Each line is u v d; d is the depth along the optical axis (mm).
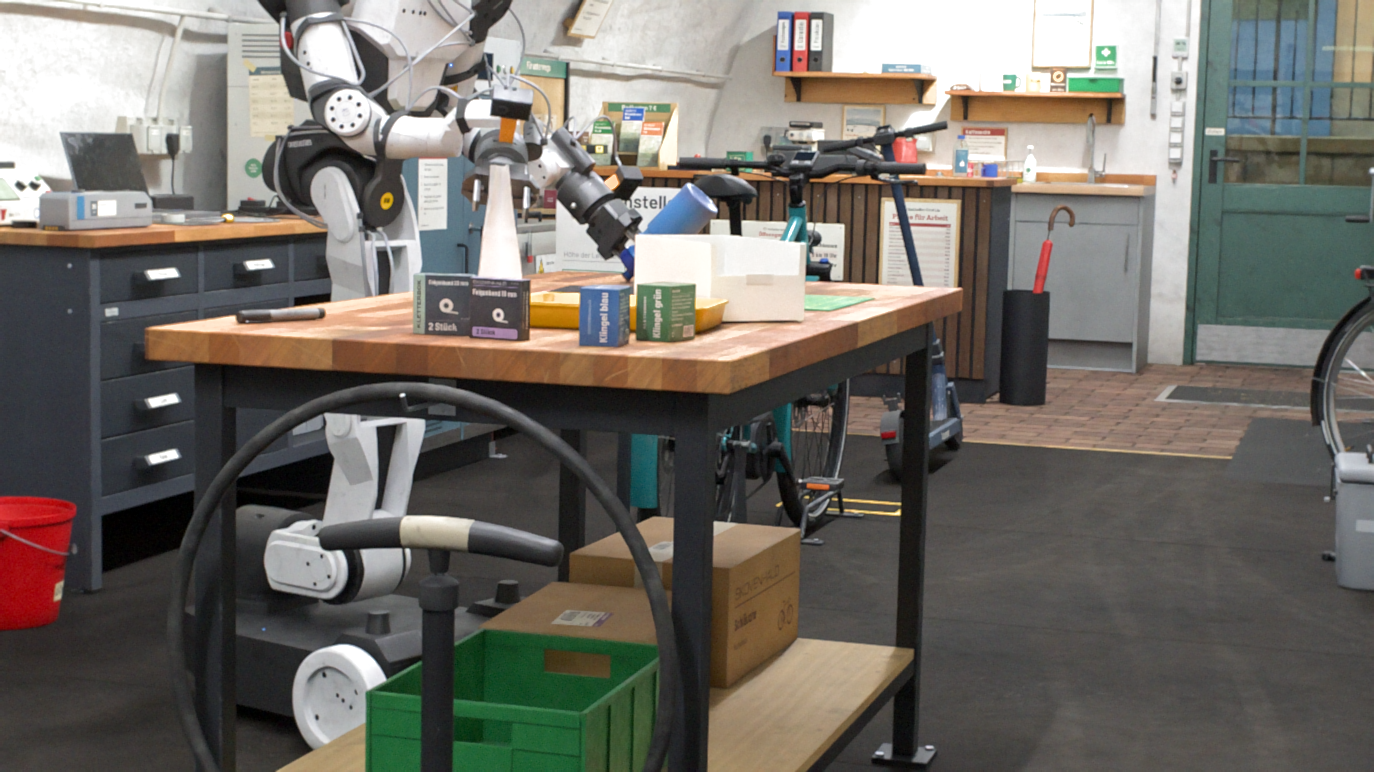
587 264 4728
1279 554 6064
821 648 3886
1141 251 10807
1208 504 6891
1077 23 11328
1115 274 10849
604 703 2820
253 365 2717
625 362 2569
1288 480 7403
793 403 6197
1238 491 7170
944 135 11626
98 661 4531
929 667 4653
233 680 2863
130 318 5287
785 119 11876
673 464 5122
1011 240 10986
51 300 5127
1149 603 5366
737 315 3042
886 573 5659
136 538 5890
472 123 3705
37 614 4813
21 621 4792
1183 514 6690
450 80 4241
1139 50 11281
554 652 3244
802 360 2849
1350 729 4236
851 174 9560
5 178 5368
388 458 4156
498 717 2787
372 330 2797
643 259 3210
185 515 6256
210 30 6795
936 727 4176
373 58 3916
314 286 6158
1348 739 4163
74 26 6068
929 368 3863
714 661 3582
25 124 6003
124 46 6350
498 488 6865
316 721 3876
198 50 6780
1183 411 9334
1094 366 10991
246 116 6697
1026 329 9367
